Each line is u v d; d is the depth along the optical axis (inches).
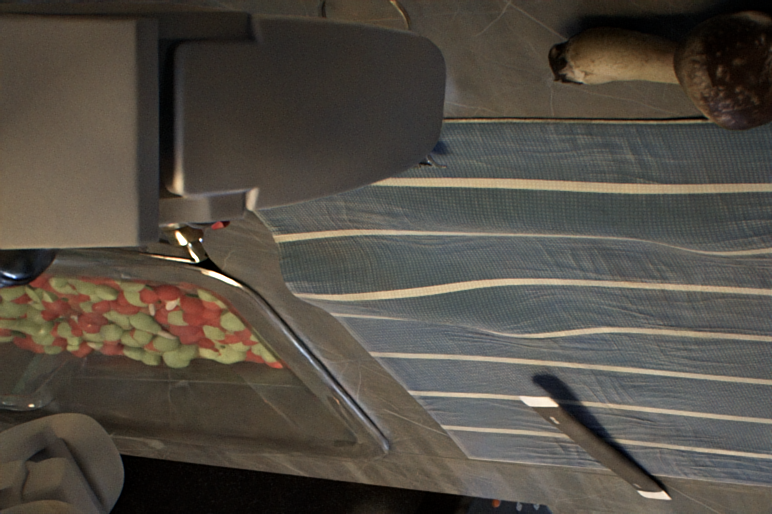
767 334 21.53
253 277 24.28
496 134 18.87
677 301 21.38
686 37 15.15
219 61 6.66
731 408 23.89
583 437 25.31
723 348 22.24
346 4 17.44
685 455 25.88
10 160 6.14
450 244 21.60
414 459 29.44
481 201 20.01
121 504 36.55
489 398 25.94
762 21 15.22
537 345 23.59
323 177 7.32
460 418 26.96
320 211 21.74
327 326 25.17
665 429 25.20
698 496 27.40
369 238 22.06
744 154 17.89
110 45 6.05
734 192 18.56
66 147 6.18
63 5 6.63
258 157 6.98
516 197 19.75
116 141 6.23
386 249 22.18
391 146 7.60
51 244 6.34
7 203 6.21
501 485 29.46
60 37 5.99
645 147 18.27
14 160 6.14
